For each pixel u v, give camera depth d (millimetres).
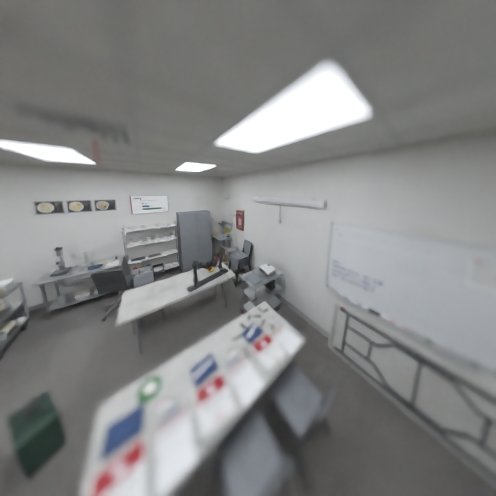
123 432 1007
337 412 1586
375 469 1250
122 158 2187
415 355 1549
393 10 380
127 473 849
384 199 1697
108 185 3428
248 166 2922
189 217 4206
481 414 1231
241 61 541
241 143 1464
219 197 5225
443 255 1375
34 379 1850
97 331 2503
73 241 3177
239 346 1603
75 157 2080
